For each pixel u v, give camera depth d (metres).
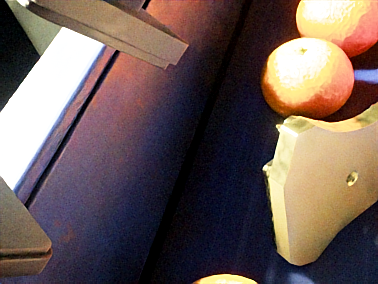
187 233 0.305
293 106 0.317
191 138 0.350
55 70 0.253
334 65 0.311
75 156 0.237
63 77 0.246
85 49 0.258
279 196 0.238
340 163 0.247
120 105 0.272
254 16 0.445
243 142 0.344
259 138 0.342
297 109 0.317
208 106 0.394
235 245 0.290
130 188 0.279
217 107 0.376
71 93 0.236
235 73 0.397
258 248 0.284
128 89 0.279
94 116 0.251
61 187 0.228
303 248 0.258
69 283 0.232
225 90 0.387
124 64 0.276
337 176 0.250
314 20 0.349
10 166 0.210
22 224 0.127
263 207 0.302
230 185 0.321
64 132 0.227
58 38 0.274
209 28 0.381
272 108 0.331
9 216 0.127
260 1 0.458
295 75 0.312
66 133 0.230
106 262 0.258
